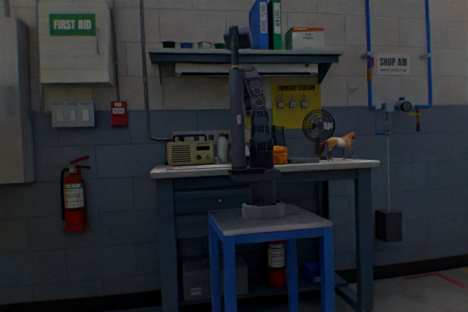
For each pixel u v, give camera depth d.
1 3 1.952
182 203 1.598
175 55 1.900
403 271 2.475
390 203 2.440
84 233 2.082
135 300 2.145
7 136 1.850
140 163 2.124
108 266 2.114
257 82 1.415
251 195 1.344
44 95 2.013
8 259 2.009
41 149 2.021
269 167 1.318
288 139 2.289
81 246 2.081
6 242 2.004
